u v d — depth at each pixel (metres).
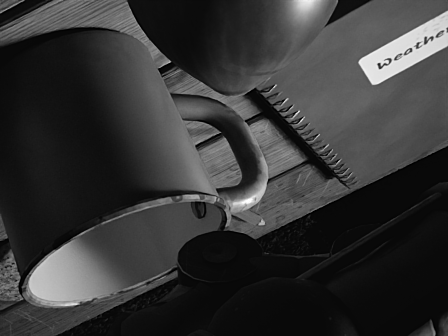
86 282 0.429
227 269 0.170
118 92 0.387
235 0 0.300
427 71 0.530
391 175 3.016
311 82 0.490
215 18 0.303
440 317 0.135
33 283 0.405
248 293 0.135
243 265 0.171
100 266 0.435
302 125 0.529
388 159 0.621
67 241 0.363
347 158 0.594
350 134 0.564
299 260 0.170
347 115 0.540
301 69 0.474
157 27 0.316
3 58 0.399
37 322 0.673
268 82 0.473
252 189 0.430
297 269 0.169
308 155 0.601
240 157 0.442
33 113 0.384
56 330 0.701
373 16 0.456
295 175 0.621
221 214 0.400
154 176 0.372
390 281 0.137
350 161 0.600
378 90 0.527
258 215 0.646
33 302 0.402
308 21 0.312
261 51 0.312
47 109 0.382
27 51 0.393
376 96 0.533
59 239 0.363
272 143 0.567
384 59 0.498
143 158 0.374
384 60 0.499
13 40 0.391
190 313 0.164
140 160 0.373
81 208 0.365
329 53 0.471
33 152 0.380
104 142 0.375
